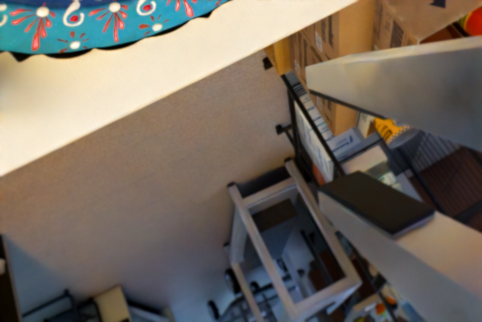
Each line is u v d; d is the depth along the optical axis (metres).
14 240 2.022
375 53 0.138
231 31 0.247
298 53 1.478
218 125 2.034
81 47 0.171
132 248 2.675
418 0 0.954
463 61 0.097
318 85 0.146
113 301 3.011
